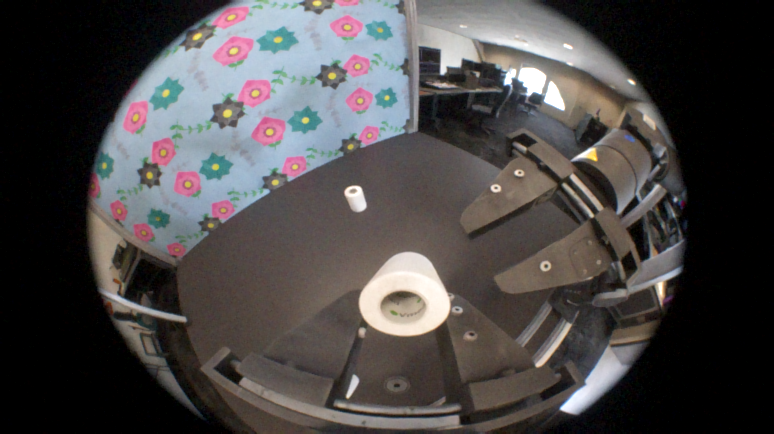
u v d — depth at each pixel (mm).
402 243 412
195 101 170
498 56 3431
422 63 2060
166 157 201
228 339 245
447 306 71
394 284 76
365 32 263
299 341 53
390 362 245
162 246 305
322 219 473
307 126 479
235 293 336
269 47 179
